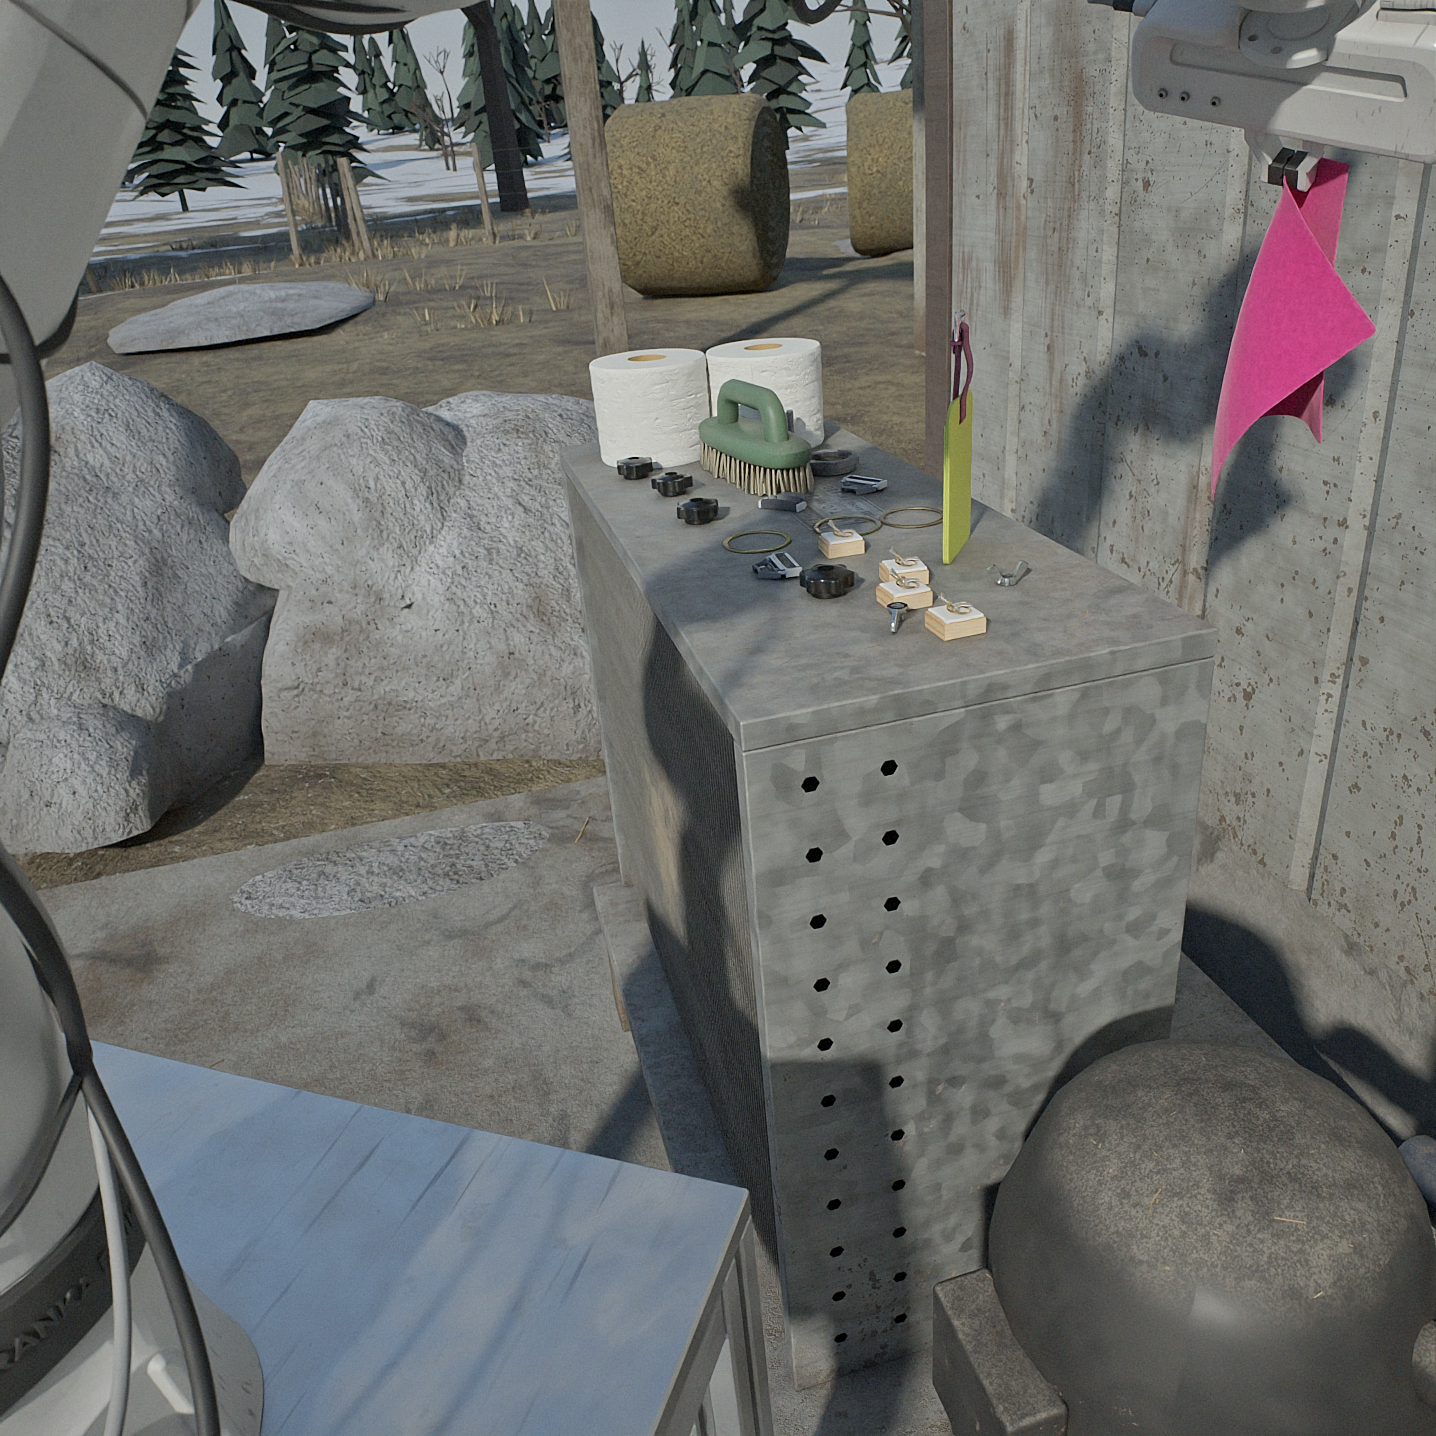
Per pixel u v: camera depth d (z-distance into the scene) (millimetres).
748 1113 932
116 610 2109
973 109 1654
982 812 710
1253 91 682
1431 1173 821
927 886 722
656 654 948
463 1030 1511
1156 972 814
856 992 742
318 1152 570
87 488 2202
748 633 752
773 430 1030
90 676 2043
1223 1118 629
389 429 2225
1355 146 669
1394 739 1107
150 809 1987
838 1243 836
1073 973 790
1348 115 655
